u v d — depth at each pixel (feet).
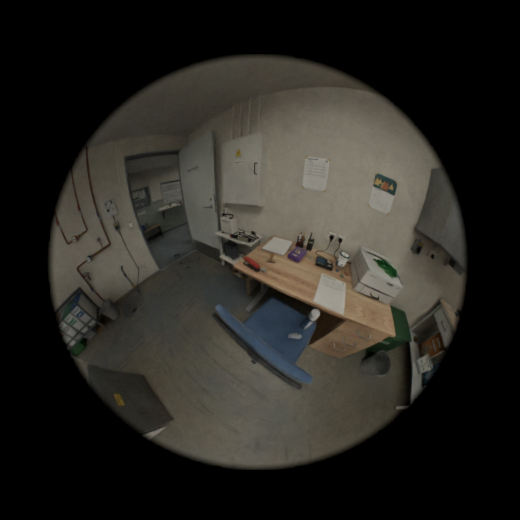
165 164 6.674
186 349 2.743
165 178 8.050
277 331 2.268
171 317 3.594
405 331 1.354
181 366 2.225
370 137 0.858
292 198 3.103
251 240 4.075
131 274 3.952
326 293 2.056
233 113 1.880
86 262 1.478
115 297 3.106
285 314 2.640
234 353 2.908
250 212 4.228
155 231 9.752
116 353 1.448
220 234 4.482
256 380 2.234
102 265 2.329
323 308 1.800
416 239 1.216
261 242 4.721
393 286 1.383
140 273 4.460
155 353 2.267
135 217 3.402
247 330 1.080
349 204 2.249
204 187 4.081
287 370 0.734
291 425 0.963
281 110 1.451
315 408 1.296
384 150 0.836
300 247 3.481
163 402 1.011
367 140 0.965
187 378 1.960
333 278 2.405
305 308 4.336
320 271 2.615
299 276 2.468
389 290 1.474
